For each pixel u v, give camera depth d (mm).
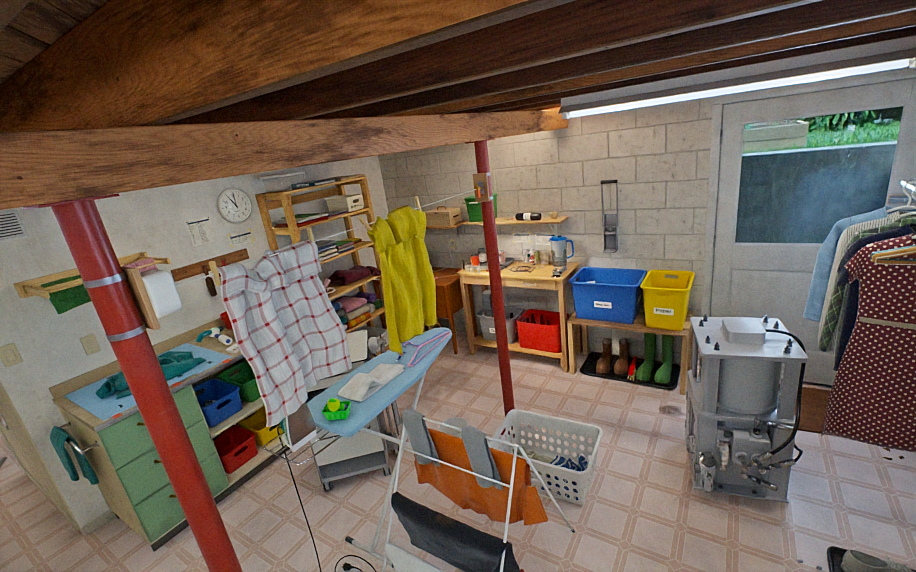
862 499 2153
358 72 1107
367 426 2586
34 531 2693
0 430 3160
